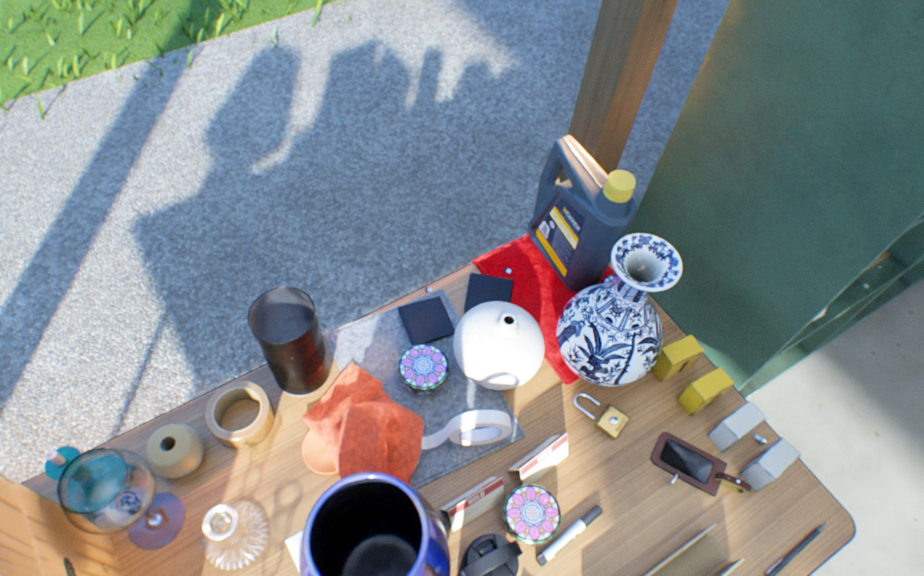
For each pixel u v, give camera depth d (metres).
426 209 2.289
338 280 2.105
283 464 1.022
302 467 1.020
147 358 1.922
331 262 2.144
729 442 1.028
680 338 1.181
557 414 1.088
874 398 1.948
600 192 1.028
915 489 1.797
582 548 0.970
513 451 1.049
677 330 1.190
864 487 1.794
